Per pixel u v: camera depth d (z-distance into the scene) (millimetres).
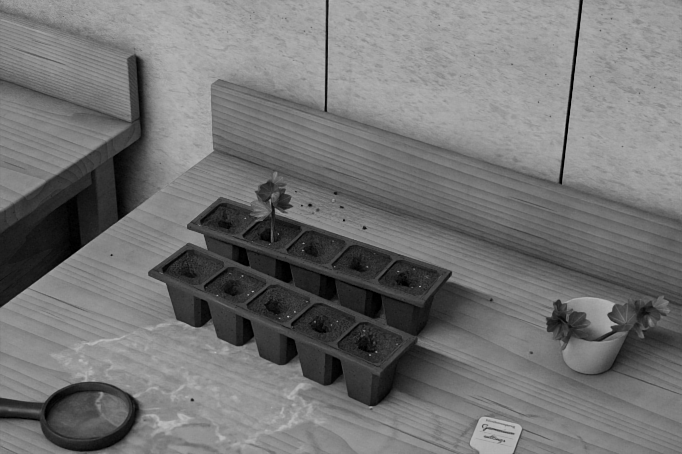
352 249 1482
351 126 1627
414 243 1597
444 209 1610
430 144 1597
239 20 1677
